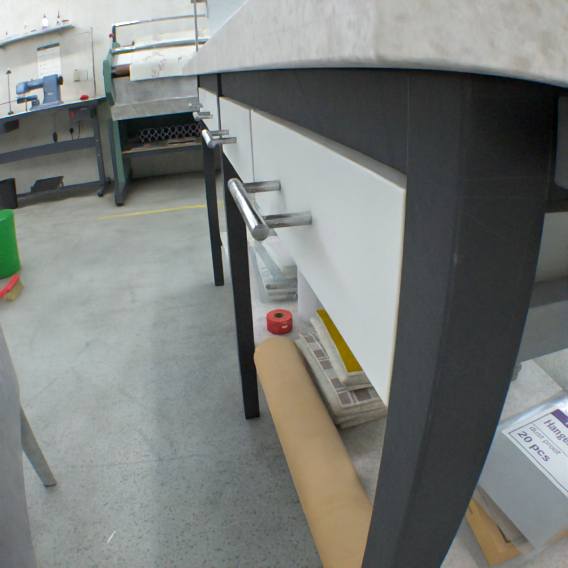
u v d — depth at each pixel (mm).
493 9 68
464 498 210
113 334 1637
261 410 1252
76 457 1081
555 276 255
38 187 3504
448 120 137
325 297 317
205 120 1387
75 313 1789
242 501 966
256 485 1010
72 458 1076
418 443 188
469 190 139
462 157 135
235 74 662
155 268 2162
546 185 144
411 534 213
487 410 183
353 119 239
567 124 118
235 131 689
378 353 231
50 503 929
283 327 1178
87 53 3473
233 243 1016
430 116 148
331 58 90
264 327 1220
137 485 1007
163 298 1881
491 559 517
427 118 150
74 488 983
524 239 151
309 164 314
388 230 202
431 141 150
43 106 3165
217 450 1117
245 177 638
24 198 3718
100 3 3304
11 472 562
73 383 1371
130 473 1041
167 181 3799
